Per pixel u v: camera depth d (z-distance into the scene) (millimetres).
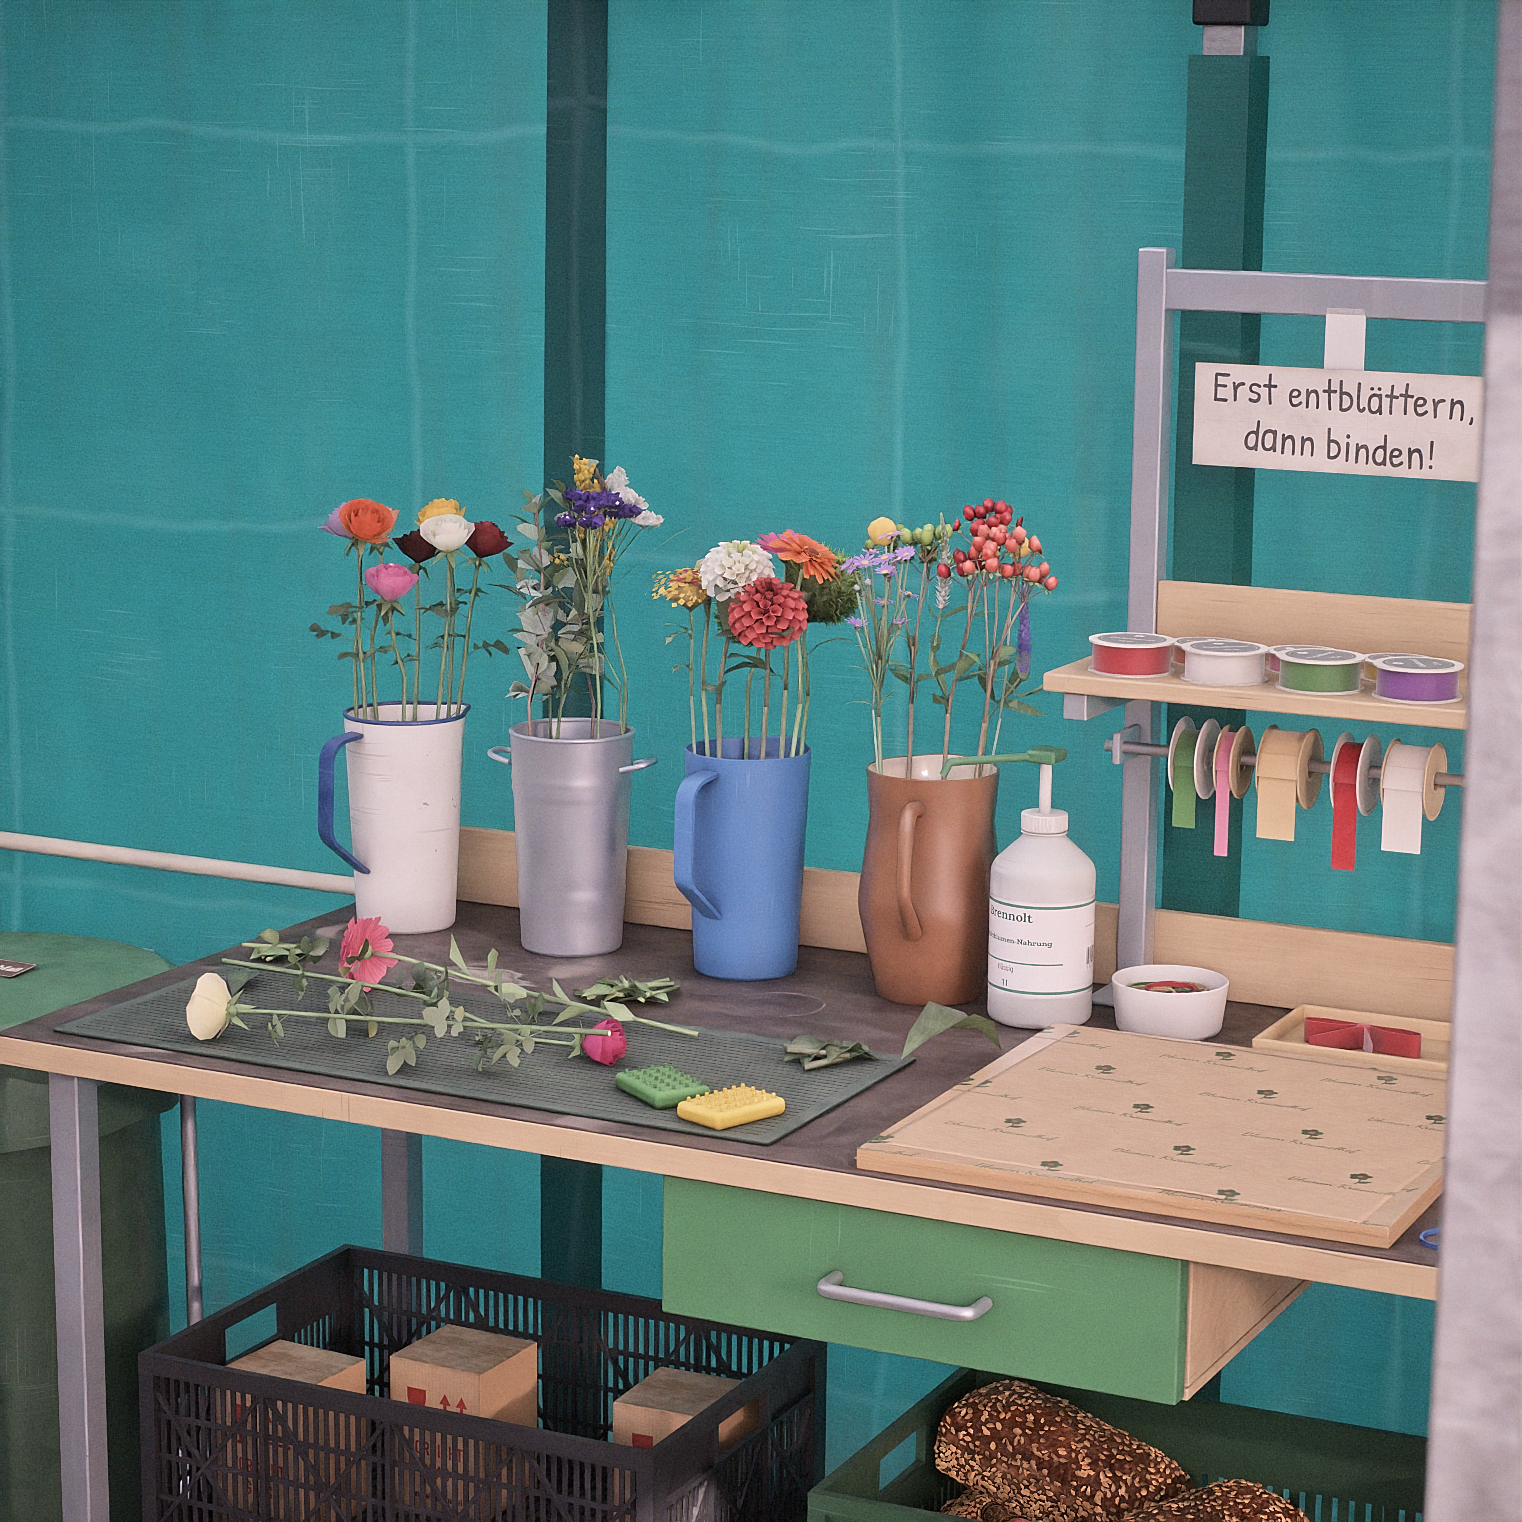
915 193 3896
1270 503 3761
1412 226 3654
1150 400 3525
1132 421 3824
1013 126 3797
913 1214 3021
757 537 4031
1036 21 3767
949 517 3938
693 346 4040
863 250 3917
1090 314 3807
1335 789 3422
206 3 4267
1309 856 3817
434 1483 3535
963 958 3578
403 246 4219
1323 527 3757
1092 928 3516
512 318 4185
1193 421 3696
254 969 3692
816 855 4058
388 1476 3550
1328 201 3701
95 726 4511
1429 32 3608
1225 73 3619
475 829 4003
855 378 3941
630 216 4069
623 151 4062
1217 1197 2925
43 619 4514
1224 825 3481
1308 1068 3314
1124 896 3625
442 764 3841
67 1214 3505
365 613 4333
